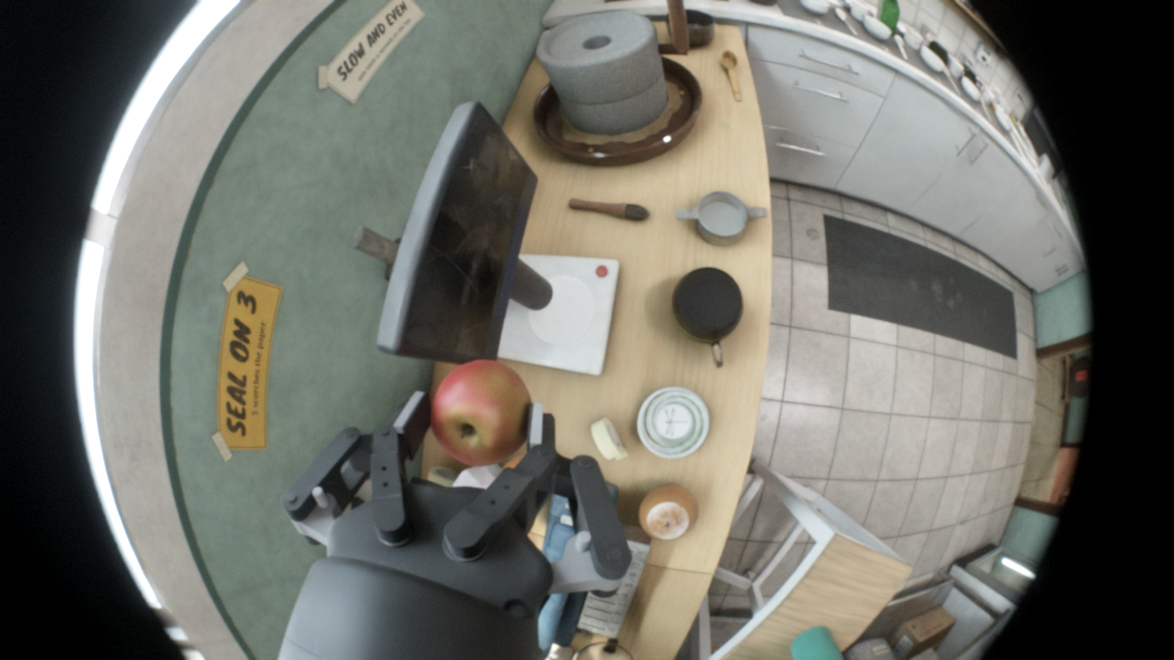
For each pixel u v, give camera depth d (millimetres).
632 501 432
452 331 215
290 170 232
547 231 534
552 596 332
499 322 273
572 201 509
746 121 461
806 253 1156
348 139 299
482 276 239
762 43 535
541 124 539
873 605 298
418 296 179
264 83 137
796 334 1134
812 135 813
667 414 431
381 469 103
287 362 282
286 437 277
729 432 410
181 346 129
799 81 612
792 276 1166
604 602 359
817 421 1056
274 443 257
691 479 415
